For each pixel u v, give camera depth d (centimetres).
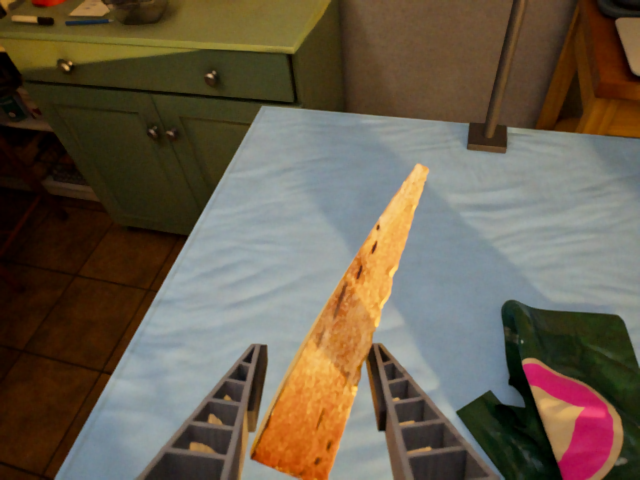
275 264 62.6
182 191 156.5
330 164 74.5
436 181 70.0
